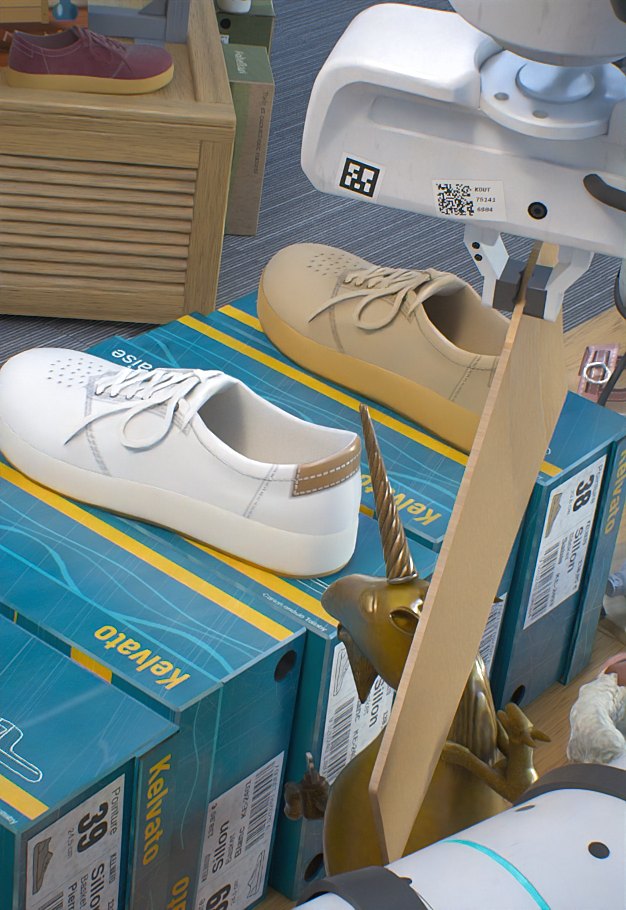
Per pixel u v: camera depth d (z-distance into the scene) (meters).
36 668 1.165
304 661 1.253
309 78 4.815
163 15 3.755
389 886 0.734
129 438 1.286
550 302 0.907
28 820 1.064
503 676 1.505
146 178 3.512
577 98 0.840
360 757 1.135
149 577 1.259
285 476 1.241
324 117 0.868
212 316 1.559
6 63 3.568
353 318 1.459
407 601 1.105
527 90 0.842
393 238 4.135
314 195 4.263
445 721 1.054
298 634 1.232
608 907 0.745
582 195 0.858
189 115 3.446
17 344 3.579
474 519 0.957
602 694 1.310
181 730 1.161
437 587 0.880
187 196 3.535
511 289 0.910
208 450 1.263
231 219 4.034
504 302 0.915
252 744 1.242
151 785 1.133
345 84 0.852
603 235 0.867
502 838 0.764
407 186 0.882
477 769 1.082
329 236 4.106
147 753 1.122
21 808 1.071
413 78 0.838
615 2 0.637
